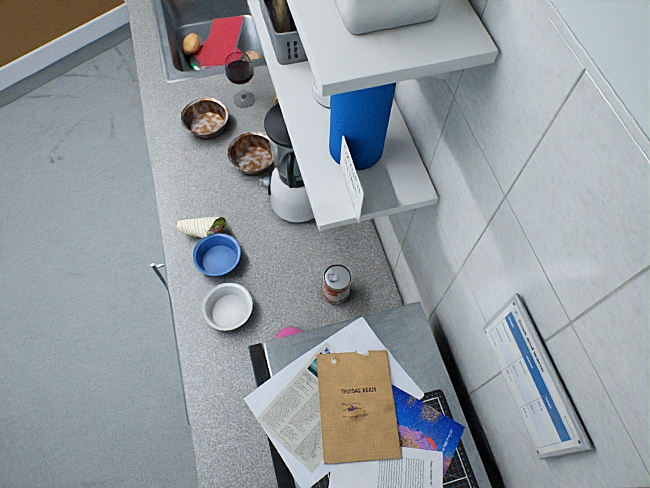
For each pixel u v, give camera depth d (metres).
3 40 2.659
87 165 2.724
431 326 1.240
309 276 1.459
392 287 1.447
